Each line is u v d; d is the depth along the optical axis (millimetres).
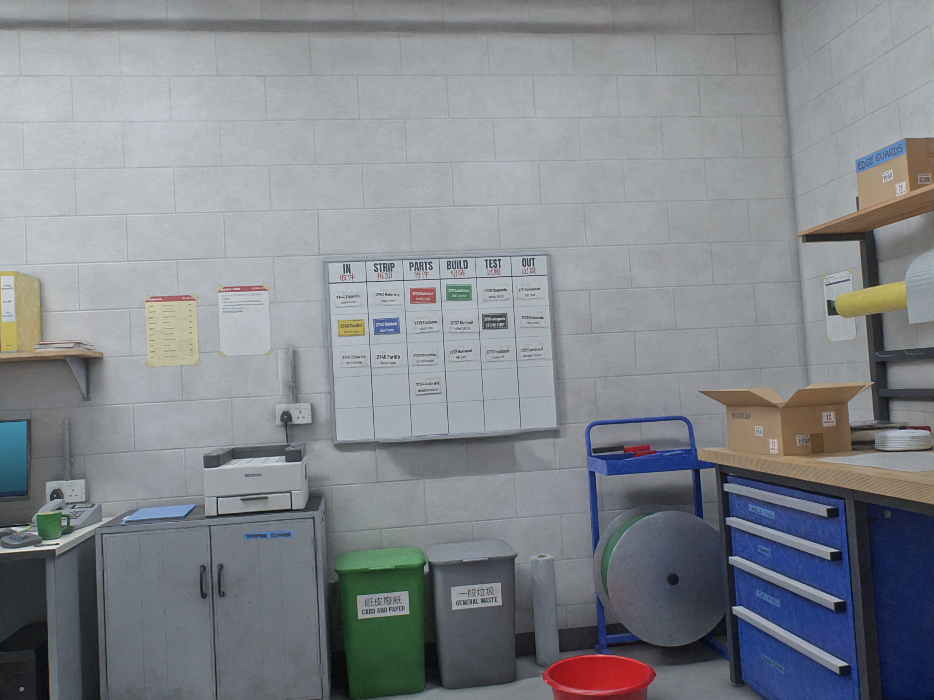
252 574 2999
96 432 3379
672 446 3725
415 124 3643
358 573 3175
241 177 3522
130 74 3481
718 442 3757
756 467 2730
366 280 3554
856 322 3454
